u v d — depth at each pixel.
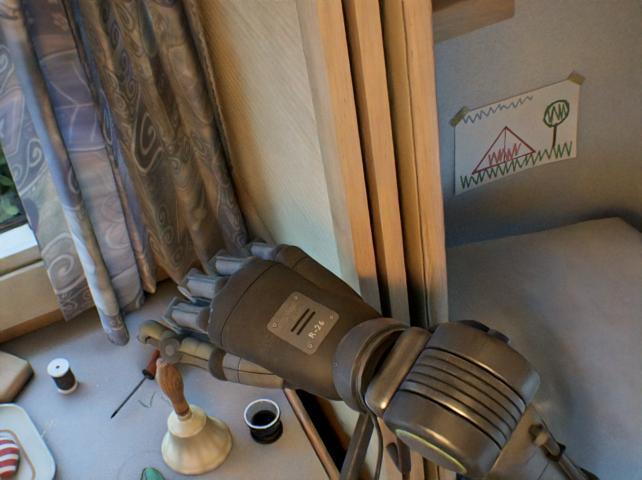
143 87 1.025
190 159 1.123
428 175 0.687
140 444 1.126
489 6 1.143
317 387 0.643
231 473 1.083
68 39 0.937
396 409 0.566
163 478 1.072
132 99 1.038
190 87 1.023
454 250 1.336
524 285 1.248
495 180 1.481
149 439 1.129
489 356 0.559
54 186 1.103
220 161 1.106
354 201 0.694
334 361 0.631
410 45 0.610
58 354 1.241
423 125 0.654
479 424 0.549
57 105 0.994
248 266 0.691
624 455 1.064
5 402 1.182
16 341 1.265
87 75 0.974
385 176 0.690
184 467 1.086
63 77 0.971
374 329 0.619
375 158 0.676
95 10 0.924
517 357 0.562
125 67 1.015
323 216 0.821
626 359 1.148
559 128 1.460
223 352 0.688
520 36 1.314
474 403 0.551
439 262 0.753
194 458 1.082
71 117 1.006
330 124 0.649
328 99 0.631
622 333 1.186
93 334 1.258
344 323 0.647
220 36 0.939
